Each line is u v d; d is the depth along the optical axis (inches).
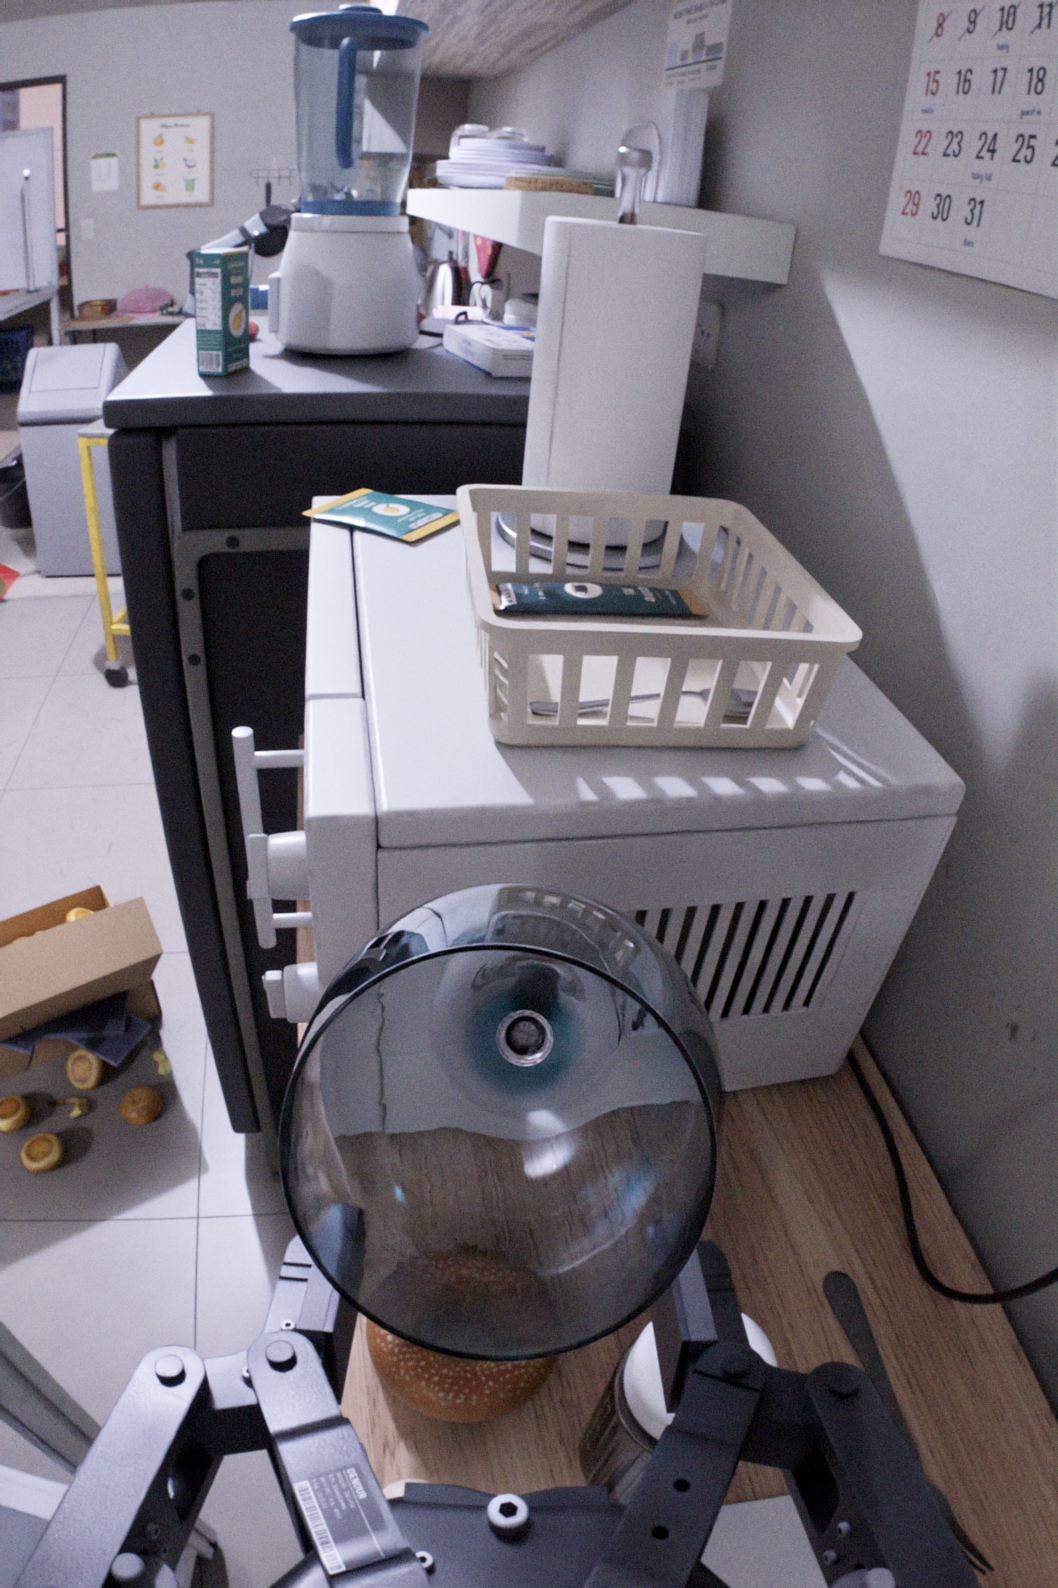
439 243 106.00
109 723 95.68
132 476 30.33
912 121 20.69
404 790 16.22
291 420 30.39
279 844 18.04
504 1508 4.34
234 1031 48.41
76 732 93.78
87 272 170.30
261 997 47.15
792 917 19.37
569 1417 16.45
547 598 22.12
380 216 32.56
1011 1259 20.20
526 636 15.73
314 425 30.73
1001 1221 20.75
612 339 22.20
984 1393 16.77
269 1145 52.44
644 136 33.52
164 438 30.36
